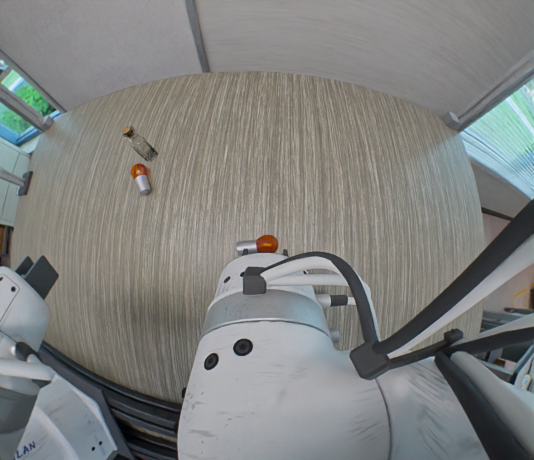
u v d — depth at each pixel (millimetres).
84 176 210
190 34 260
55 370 109
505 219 1303
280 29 276
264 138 237
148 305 192
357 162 241
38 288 53
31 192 192
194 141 230
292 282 93
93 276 189
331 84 266
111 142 222
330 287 212
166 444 139
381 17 196
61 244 189
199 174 223
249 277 90
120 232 203
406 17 171
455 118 258
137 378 171
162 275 200
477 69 197
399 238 228
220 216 216
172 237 208
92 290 186
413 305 215
